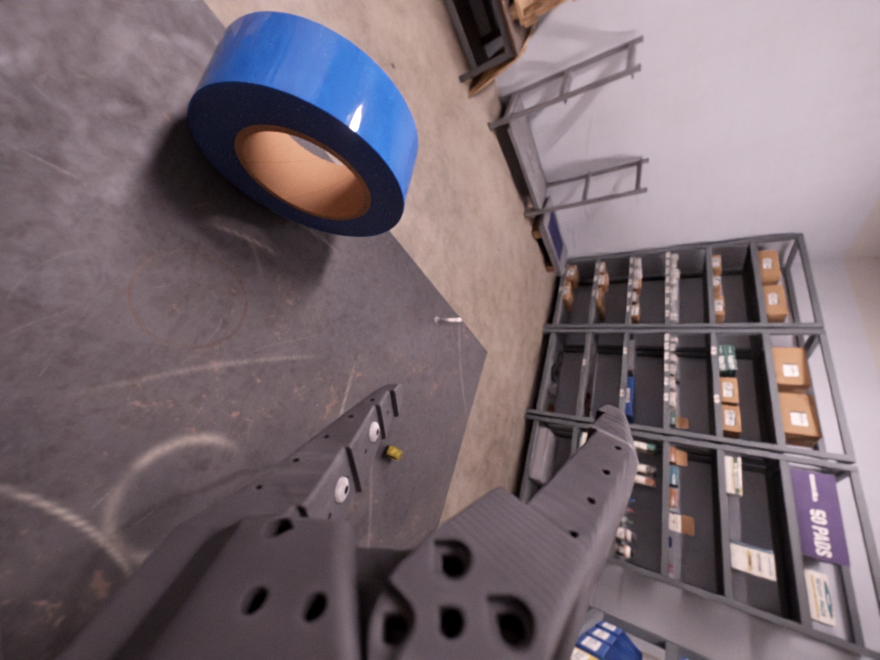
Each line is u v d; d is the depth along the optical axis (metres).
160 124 0.205
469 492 2.276
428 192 1.862
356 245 0.334
